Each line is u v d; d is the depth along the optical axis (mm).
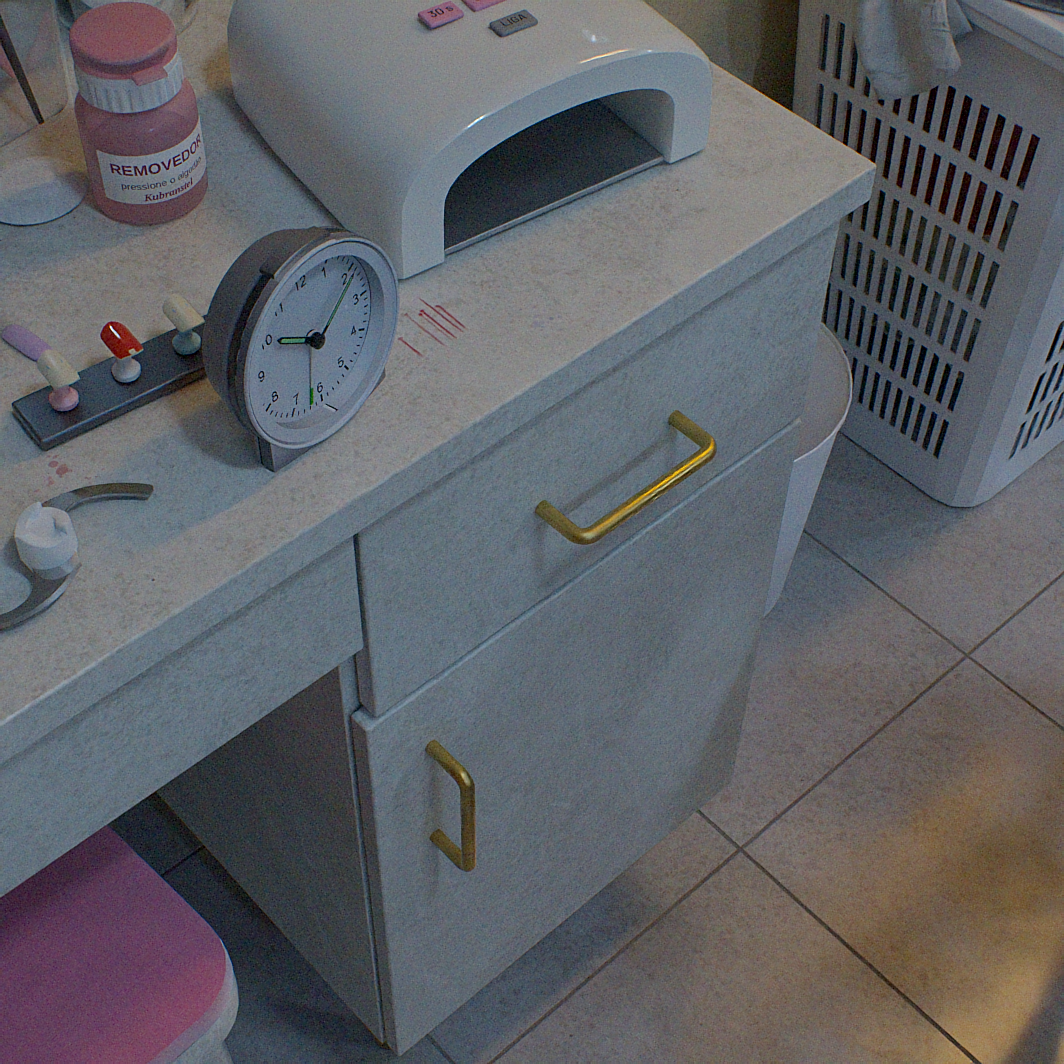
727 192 932
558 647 1056
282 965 1467
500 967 1313
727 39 1615
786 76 1723
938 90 1478
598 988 1458
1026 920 1503
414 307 872
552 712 1106
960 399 1682
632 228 913
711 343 962
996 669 1672
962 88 1456
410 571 885
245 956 1471
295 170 928
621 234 910
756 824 1560
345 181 877
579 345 857
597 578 1037
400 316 868
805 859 1538
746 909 1506
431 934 1183
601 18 884
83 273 885
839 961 1476
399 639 918
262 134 949
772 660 1674
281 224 911
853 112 1572
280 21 905
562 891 1309
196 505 788
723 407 1019
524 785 1143
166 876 1518
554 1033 1432
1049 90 1387
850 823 1561
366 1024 1291
